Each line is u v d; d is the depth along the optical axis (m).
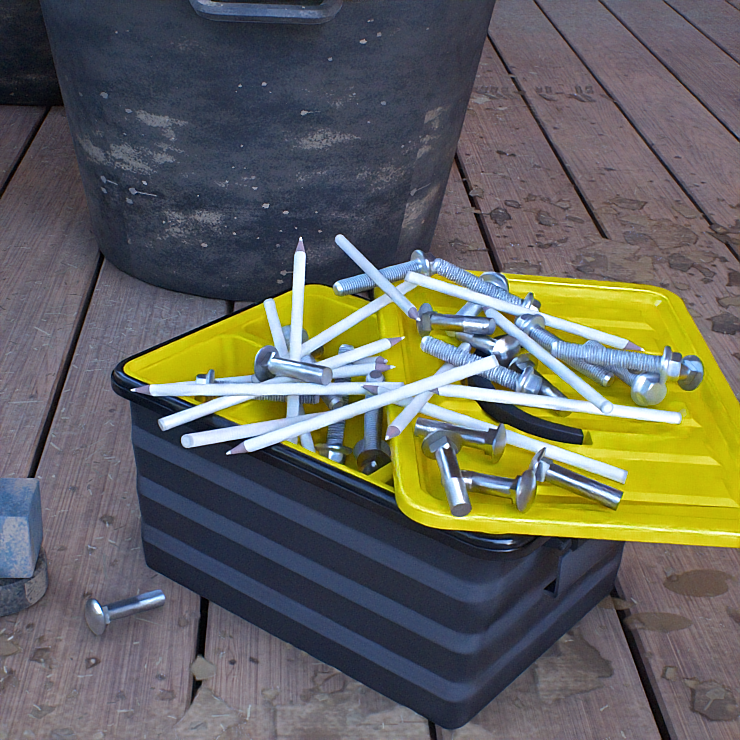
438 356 0.881
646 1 2.912
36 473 1.082
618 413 0.856
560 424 0.846
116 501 1.047
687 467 0.832
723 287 1.493
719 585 0.982
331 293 1.051
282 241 1.352
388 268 0.994
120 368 0.914
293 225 1.343
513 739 0.828
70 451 1.111
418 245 1.467
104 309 1.364
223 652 0.889
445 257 1.532
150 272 1.411
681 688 0.879
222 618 0.922
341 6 1.201
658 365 0.859
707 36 2.644
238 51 1.231
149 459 0.920
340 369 0.892
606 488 0.766
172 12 1.221
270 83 1.250
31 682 0.855
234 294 1.388
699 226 1.664
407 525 0.780
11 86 1.971
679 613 0.951
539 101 2.147
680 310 1.014
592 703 0.862
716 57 2.475
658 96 2.208
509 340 0.895
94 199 1.432
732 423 0.874
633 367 0.865
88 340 1.299
